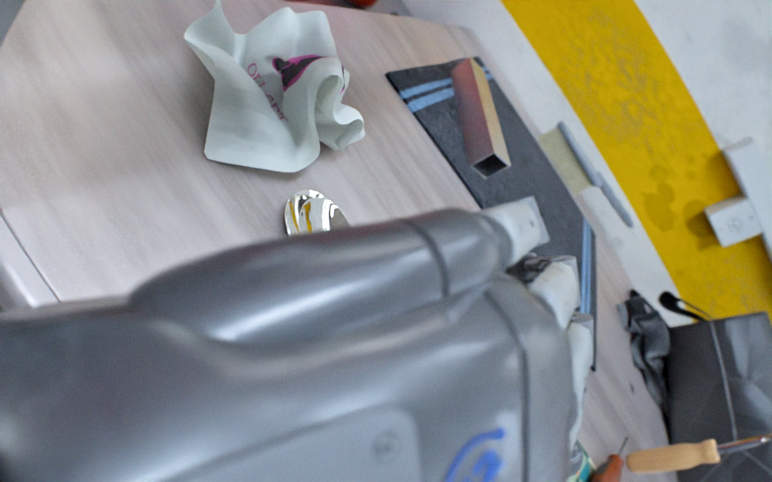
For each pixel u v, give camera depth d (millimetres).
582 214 795
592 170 792
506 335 65
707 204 782
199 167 206
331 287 57
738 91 671
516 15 792
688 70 697
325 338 56
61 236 145
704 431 585
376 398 53
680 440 609
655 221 846
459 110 516
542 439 69
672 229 836
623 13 705
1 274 126
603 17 724
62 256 142
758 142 689
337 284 57
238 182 221
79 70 176
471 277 69
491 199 469
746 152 678
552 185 714
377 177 323
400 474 51
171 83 214
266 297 53
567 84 809
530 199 108
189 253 183
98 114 176
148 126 193
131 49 203
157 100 203
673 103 734
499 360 63
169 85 213
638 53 725
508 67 845
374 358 56
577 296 117
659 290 905
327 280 57
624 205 862
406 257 63
